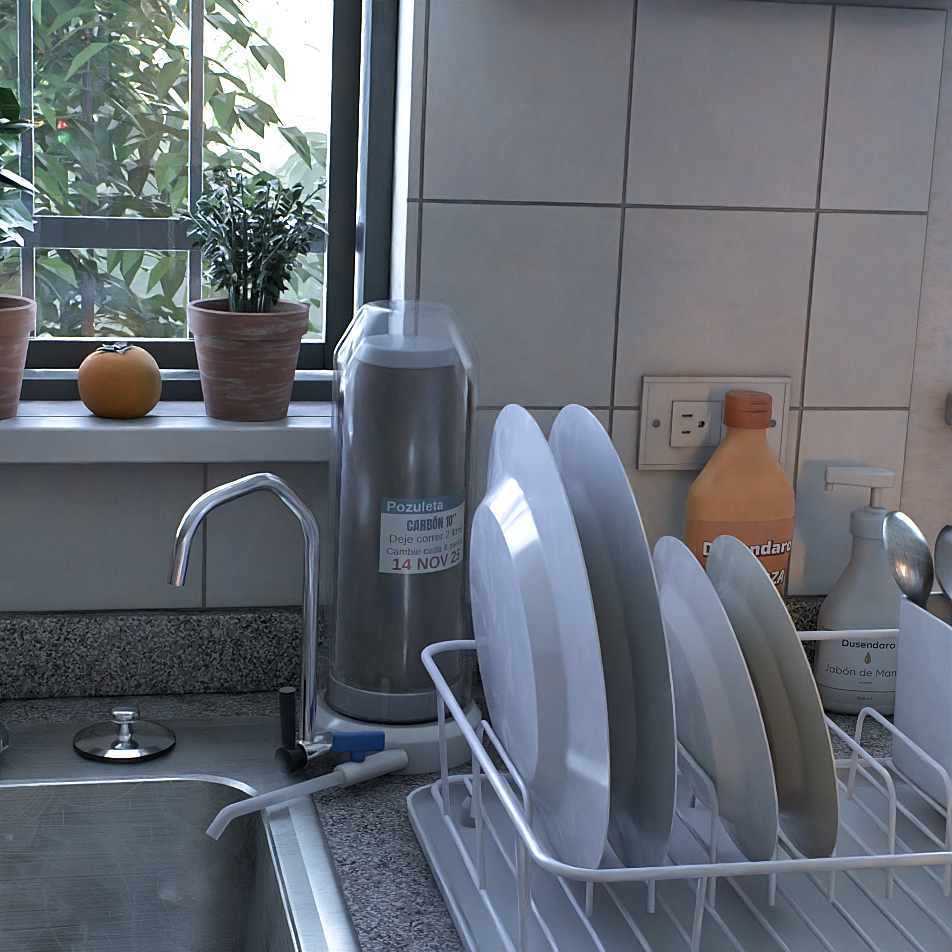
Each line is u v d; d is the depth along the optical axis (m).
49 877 1.204
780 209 1.390
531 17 1.318
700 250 1.383
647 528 1.425
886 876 1.024
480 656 1.076
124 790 1.205
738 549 1.032
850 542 1.462
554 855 1.110
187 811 1.215
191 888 1.223
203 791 1.213
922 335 1.439
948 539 1.206
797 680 0.978
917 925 1.040
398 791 1.206
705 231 1.381
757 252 1.393
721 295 1.394
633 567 0.925
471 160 1.333
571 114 1.340
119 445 1.290
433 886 1.072
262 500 1.358
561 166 1.347
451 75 1.316
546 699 0.940
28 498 1.322
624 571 0.934
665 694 0.908
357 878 1.078
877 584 1.364
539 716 0.947
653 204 1.368
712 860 1.000
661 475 1.417
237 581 1.368
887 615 1.365
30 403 1.355
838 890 1.080
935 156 1.408
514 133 1.335
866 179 1.397
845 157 1.390
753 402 1.324
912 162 1.402
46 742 1.257
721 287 1.393
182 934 1.227
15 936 1.205
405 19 1.331
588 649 0.903
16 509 1.322
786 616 0.980
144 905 1.220
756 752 0.969
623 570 0.935
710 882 1.002
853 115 1.384
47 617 1.335
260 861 1.153
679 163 1.365
